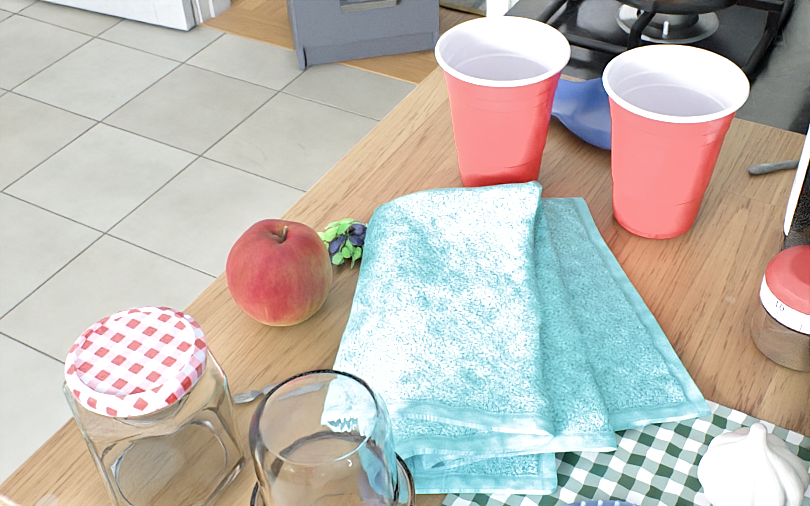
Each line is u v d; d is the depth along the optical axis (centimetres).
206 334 65.8
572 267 67.8
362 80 263.9
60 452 58.7
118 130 249.5
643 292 67.5
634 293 66.8
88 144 245.2
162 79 267.9
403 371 58.5
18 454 172.6
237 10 296.5
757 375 61.5
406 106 86.2
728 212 73.7
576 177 77.6
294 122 249.6
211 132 247.4
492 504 54.8
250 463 57.6
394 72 266.0
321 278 63.5
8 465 170.8
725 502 52.2
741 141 80.6
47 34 289.6
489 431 55.3
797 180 64.6
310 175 232.2
